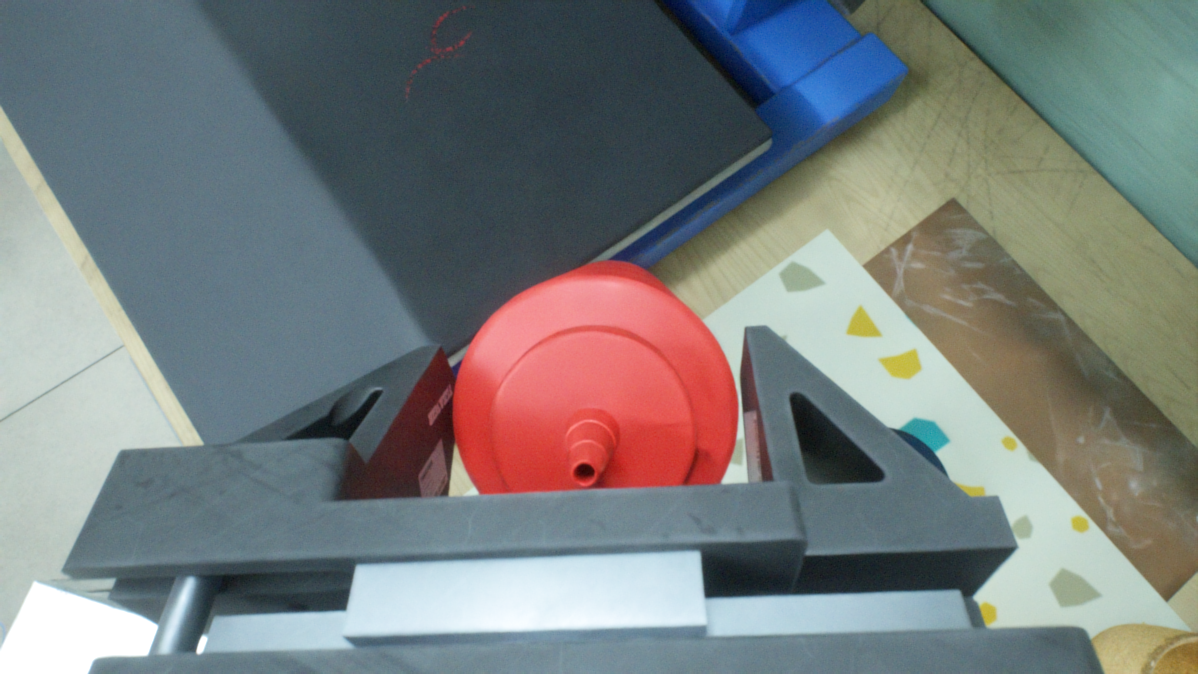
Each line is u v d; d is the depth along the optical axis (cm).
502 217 42.0
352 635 7.7
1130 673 39.4
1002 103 57.9
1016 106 57.9
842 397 11.8
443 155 43.0
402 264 40.9
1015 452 49.5
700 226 50.9
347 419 11.6
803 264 53.1
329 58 44.7
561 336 12.1
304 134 43.1
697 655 7.0
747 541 7.8
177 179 42.0
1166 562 47.8
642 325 13.1
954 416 50.1
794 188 55.1
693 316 13.2
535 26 45.9
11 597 116.6
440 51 45.1
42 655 61.4
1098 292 53.4
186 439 48.1
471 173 42.7
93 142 42.5
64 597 62.8
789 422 11.6
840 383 50.6
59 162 42.1
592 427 11.4
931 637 7.0
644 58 45.5
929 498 10.5
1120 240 54.7
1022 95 60.2
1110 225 55.0
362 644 8.0
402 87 44.3
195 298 39.9
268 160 42.5
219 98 43.6
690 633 7.7
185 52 44.5
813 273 52.9
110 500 8.8
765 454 11.6
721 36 53.8
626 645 7.2
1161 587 47.3
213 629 8.5
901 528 10.2
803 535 7.8
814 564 10.4
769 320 51.8
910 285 53.0
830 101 51.6
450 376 14.0
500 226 41.8
